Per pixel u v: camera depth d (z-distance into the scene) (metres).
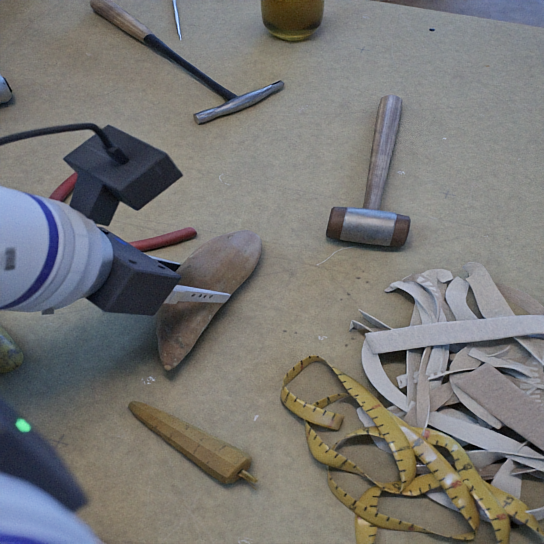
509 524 0.531
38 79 0.912
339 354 0.654
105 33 0.975
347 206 0.769
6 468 0.218
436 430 0.596
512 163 0.808
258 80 0.907
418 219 0.757
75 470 0.587
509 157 0.815
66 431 0.609
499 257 0.723
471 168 0.804
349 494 0.572
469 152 0.820
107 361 0.651
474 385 0.597
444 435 0.567
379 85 0.899
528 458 0.562
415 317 0.661
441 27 0.976
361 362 0.648
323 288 0.701
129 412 0.619
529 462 0.560
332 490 0.571
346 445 0.598
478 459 0.568
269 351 0.656
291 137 0.839
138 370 0.645
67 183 0.777
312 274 0.712
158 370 0.645
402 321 0.676
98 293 0.528
